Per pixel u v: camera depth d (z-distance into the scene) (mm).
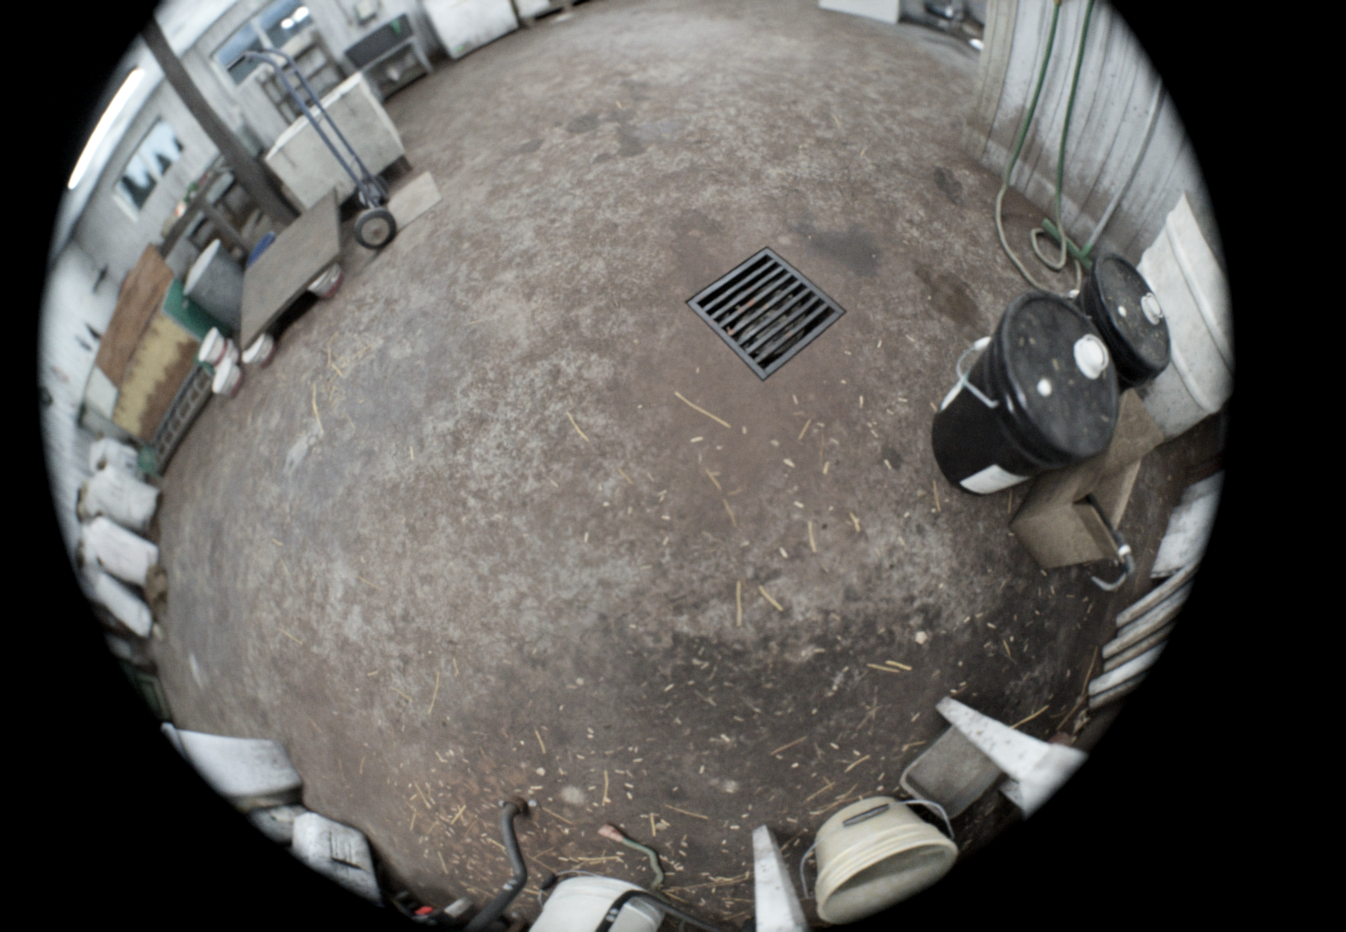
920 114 1303
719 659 662
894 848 196
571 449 948
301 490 1074
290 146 1363
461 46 3015
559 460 941
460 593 827
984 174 1076
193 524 1151
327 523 991
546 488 915
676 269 1132
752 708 594
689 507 828
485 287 1276
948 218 1019
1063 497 448
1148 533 386
